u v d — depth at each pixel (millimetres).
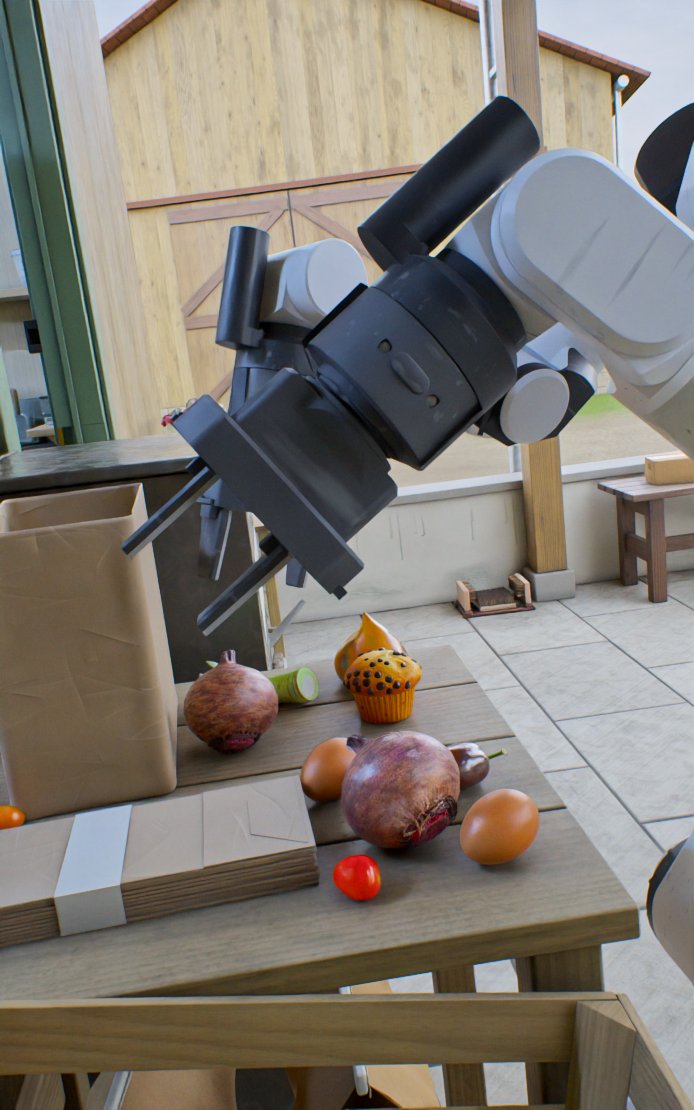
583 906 561
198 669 1105
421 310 445
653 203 435
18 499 902
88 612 727
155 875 597
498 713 849
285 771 782
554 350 937
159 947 569
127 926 594
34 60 2244
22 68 2245
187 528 1070
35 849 650
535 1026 556
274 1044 541
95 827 668
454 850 635
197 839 635
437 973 1073
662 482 3739
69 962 565
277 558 475
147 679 745
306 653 3611
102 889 590
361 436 457
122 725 750
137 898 597
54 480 1032
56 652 729
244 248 777
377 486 467
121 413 2762
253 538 1280
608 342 442
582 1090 560
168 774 764
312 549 464
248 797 684
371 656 861
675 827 2132
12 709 732
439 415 455
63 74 2576
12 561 710
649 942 1759
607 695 2897
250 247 777
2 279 3621
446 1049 553
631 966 1700
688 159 882
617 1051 542
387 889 600
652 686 2928
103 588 726
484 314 446
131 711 749
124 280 3308
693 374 466
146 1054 534
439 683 937
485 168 467
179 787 781
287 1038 541
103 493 913
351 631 3824
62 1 2751
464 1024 551
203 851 618
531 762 748
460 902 578
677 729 2615
